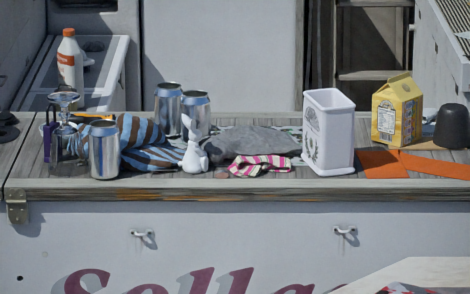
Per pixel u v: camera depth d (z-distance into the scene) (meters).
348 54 5.848
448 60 4.335
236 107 5.455
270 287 2.922
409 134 3.055
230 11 5.330
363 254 2.896
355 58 5.866
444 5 4.763
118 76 4.832
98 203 2.863
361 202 2.859
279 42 5.369
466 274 2.526
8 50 4.476
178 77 5.417
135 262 2.906
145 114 3.283
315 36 5.910
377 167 2.932
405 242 2.887
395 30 5.844
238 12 5.331
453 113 3.021
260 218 2.872
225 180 2.867
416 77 5.289
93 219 2.875
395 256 2.897
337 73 5.544
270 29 5.352
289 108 5.455
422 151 3.035
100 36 5.302
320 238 2.885
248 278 2.915
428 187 2.832
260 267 2.907
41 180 2.870
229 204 2.862
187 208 2.866
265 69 5.404
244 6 5.324
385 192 2.835
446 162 2.959
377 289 2.468
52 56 5.040
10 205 2.848
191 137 2.890
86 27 5.336
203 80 5.420
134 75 5.397
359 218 2.870
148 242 2.891
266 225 2.877
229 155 2.933
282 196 2.839
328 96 2.950
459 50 4.191
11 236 2.889
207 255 2.899
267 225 2.877
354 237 2.884
